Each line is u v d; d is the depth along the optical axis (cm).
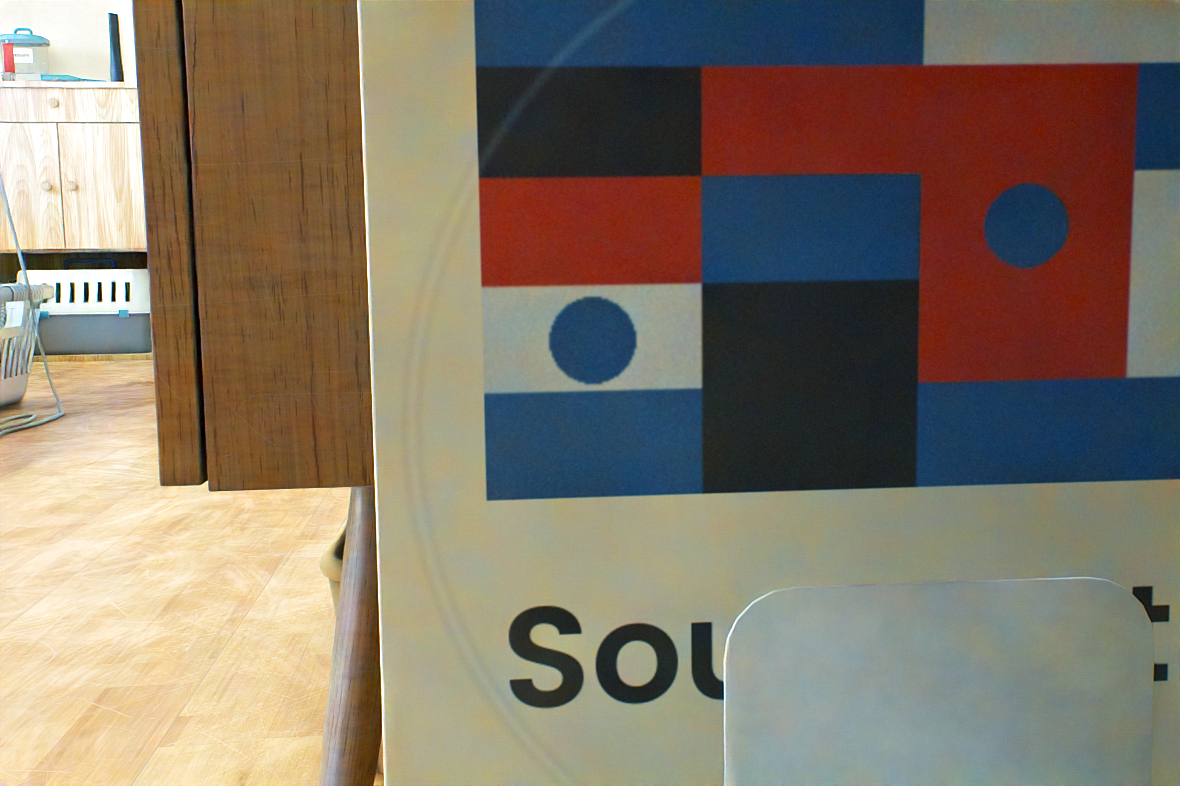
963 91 34.0
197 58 48.1
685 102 33.3
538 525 34.2
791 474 34.7
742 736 27.1
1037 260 34.7
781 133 33.6
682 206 33.6
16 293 241.8
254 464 50.0
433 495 33.8
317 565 117.5
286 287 49.4
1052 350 35.0
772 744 27.1
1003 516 35.4
